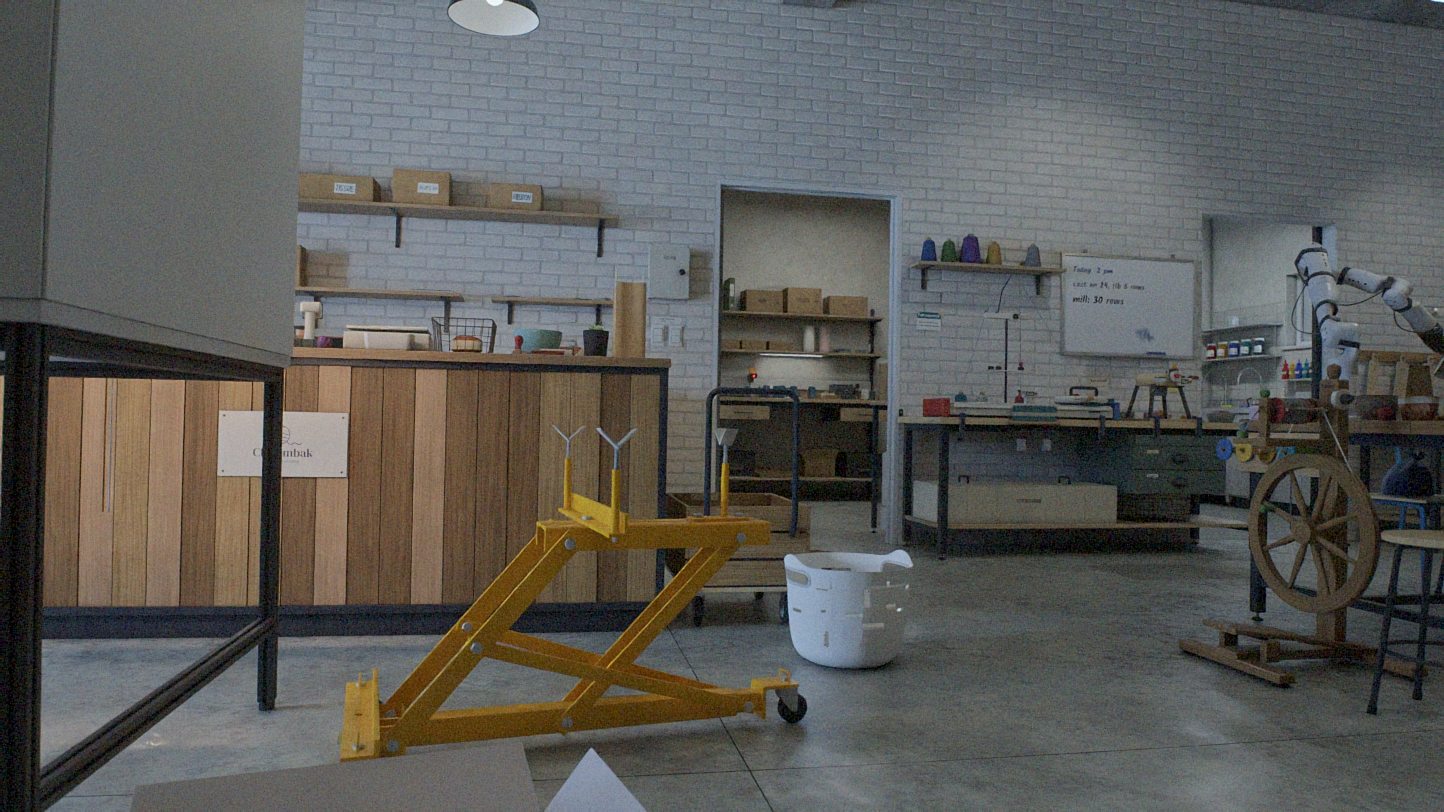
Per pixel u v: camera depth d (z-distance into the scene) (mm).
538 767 1853
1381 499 3622
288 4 2095
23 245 1113
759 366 8672
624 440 1785
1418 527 5475
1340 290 5929
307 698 2260
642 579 3059
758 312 8386
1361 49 5988
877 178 5380
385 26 4904
